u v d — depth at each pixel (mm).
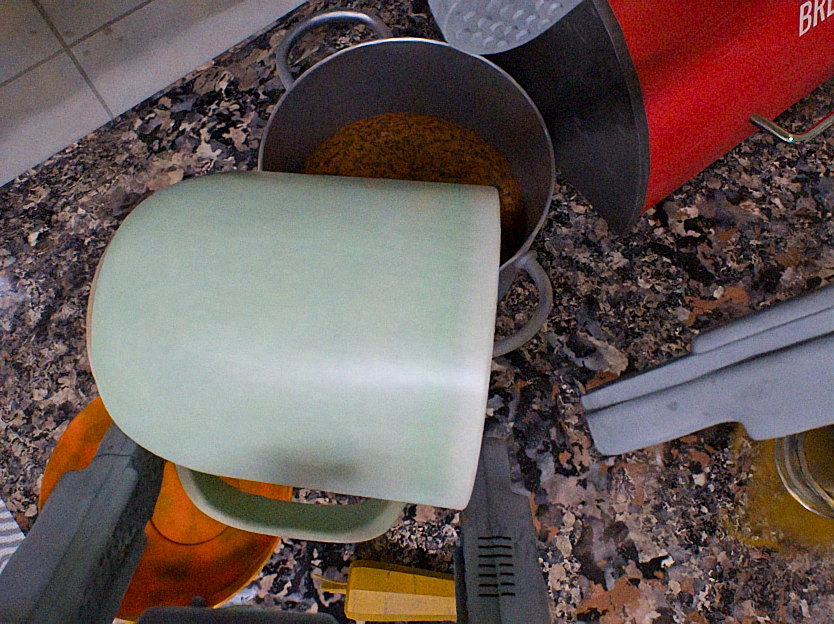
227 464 170
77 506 171
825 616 439
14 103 417
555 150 517
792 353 96
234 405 157
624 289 503
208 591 410
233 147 529
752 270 510
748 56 451
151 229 164
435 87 484
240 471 173
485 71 449
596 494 458
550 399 477
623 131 436
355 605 406
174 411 160
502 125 479
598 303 499
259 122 537
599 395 118
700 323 496
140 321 157
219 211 164
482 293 153
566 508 455
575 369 484
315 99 461
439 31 558
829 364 93
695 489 461
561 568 443
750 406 100
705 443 470
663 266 509
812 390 95
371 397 154
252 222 162
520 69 492
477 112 489
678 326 495
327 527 229
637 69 413
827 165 539
